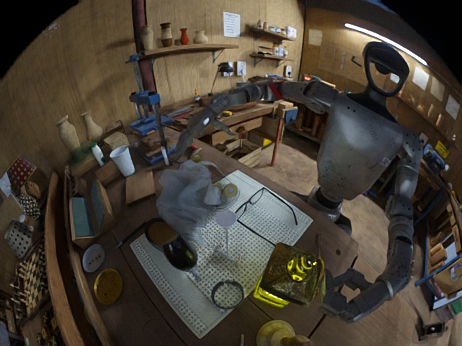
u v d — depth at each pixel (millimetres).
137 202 483
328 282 224
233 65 1122
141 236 415
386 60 95
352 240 403
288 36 966
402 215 241
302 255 237
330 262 371
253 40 959
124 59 549
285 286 217
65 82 365
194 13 478
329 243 400
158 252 390
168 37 531
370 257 1181
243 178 533
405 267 171
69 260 690
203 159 602
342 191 418
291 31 991
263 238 374
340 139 308
